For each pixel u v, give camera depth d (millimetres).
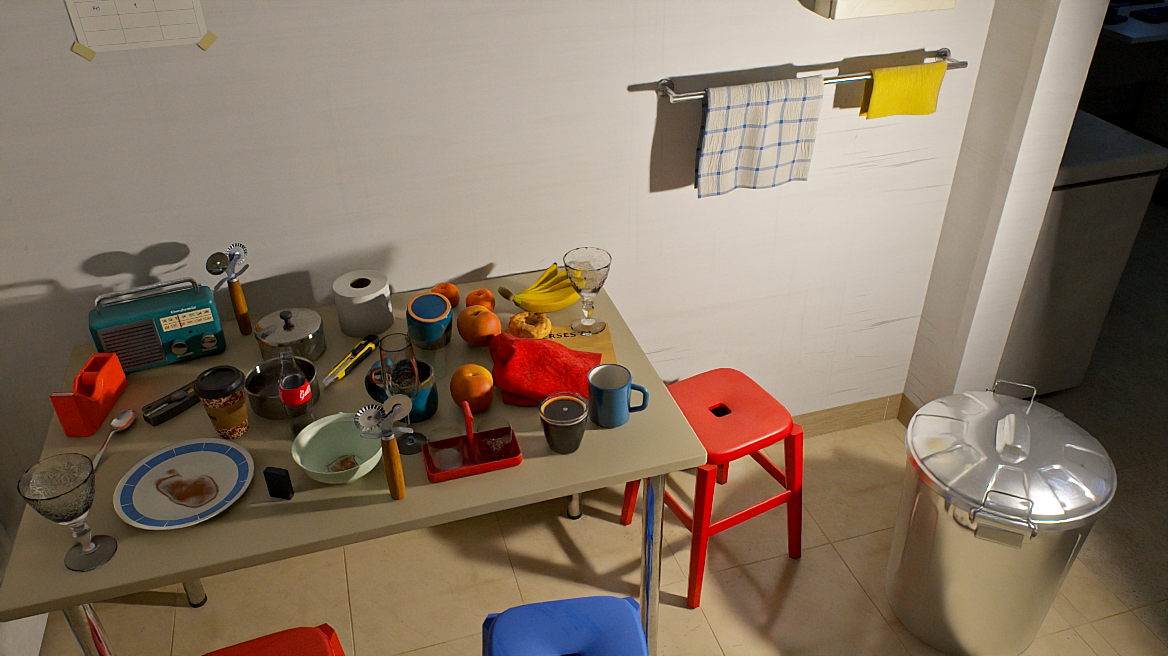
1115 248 2517
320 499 1453
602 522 2401
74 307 1807
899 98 2024
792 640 2084
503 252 2033
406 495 1459
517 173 1939
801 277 2336
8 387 1856
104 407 1626
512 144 1900
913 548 1991
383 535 1414
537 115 1882
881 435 2685
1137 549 2306
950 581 1928
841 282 2387
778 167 2016
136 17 1565
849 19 1979
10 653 1889
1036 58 1969
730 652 2059
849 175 2206
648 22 1846
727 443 1998
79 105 1613
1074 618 2130
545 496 1474
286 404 1535
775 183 2042
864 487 2502
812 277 2347
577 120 1914
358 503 1445
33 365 1847
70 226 1721
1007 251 2226
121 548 1370
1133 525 2375
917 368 2605
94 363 1674
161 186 1731
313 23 1656
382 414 1356
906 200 2303
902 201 2301
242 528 1402
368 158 1823
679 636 2096
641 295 2213
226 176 1758
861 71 2059
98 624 1423
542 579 2241
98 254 1765
